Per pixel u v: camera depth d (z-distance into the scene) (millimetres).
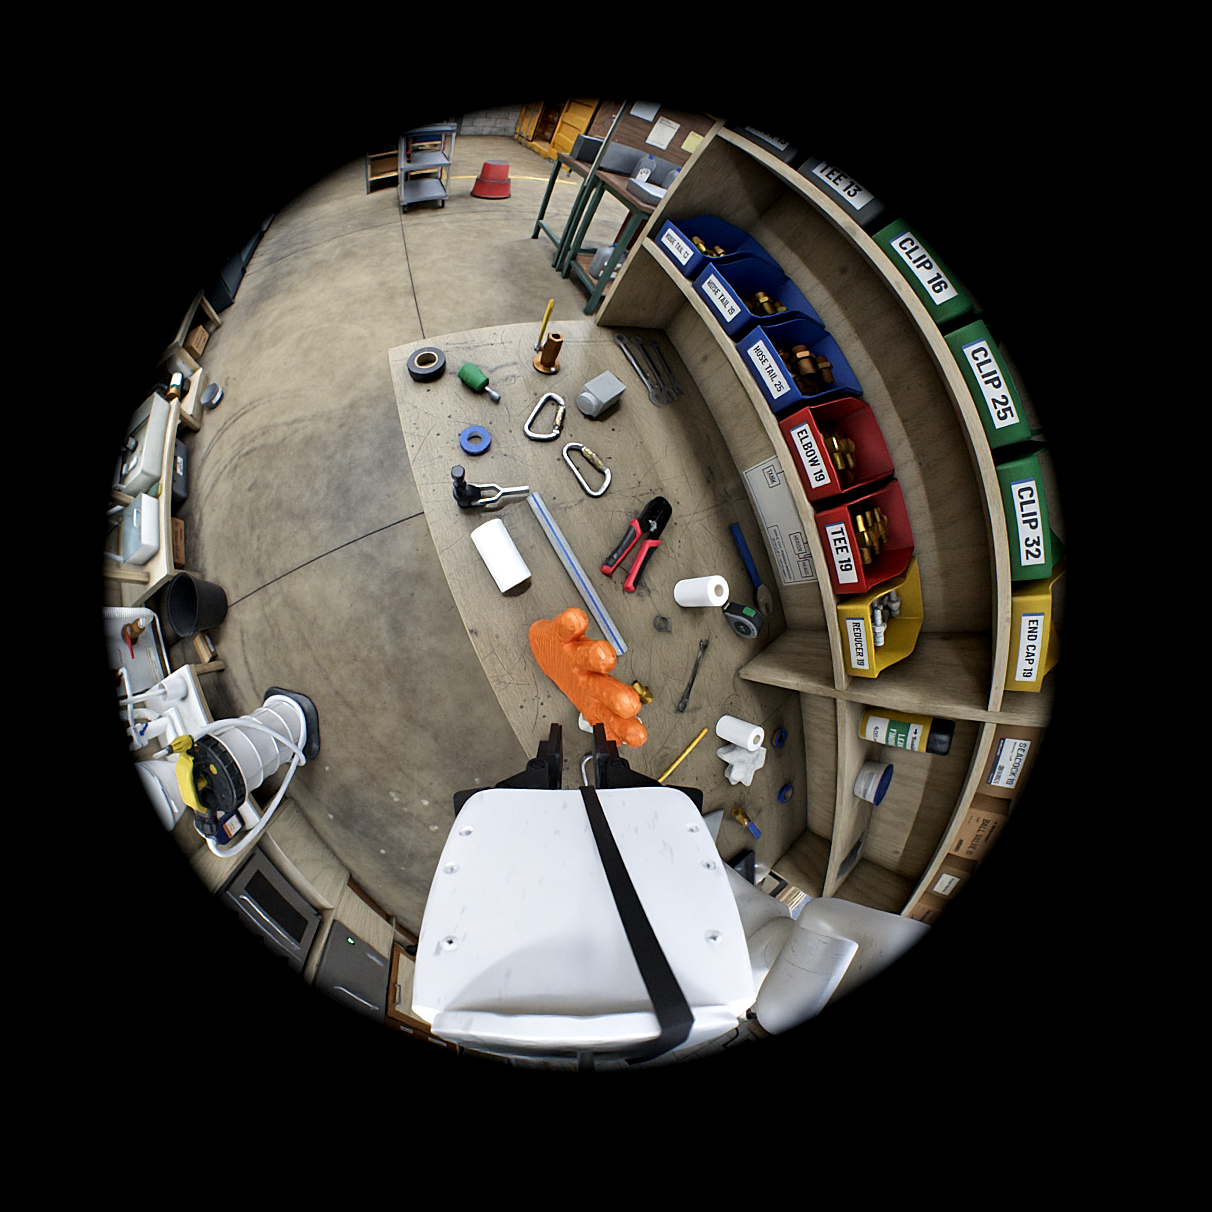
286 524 986
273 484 955
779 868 649
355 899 767
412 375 414
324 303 986
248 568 896
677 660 560
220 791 358
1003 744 120
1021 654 102
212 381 703
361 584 1117
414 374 409
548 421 506
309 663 998
